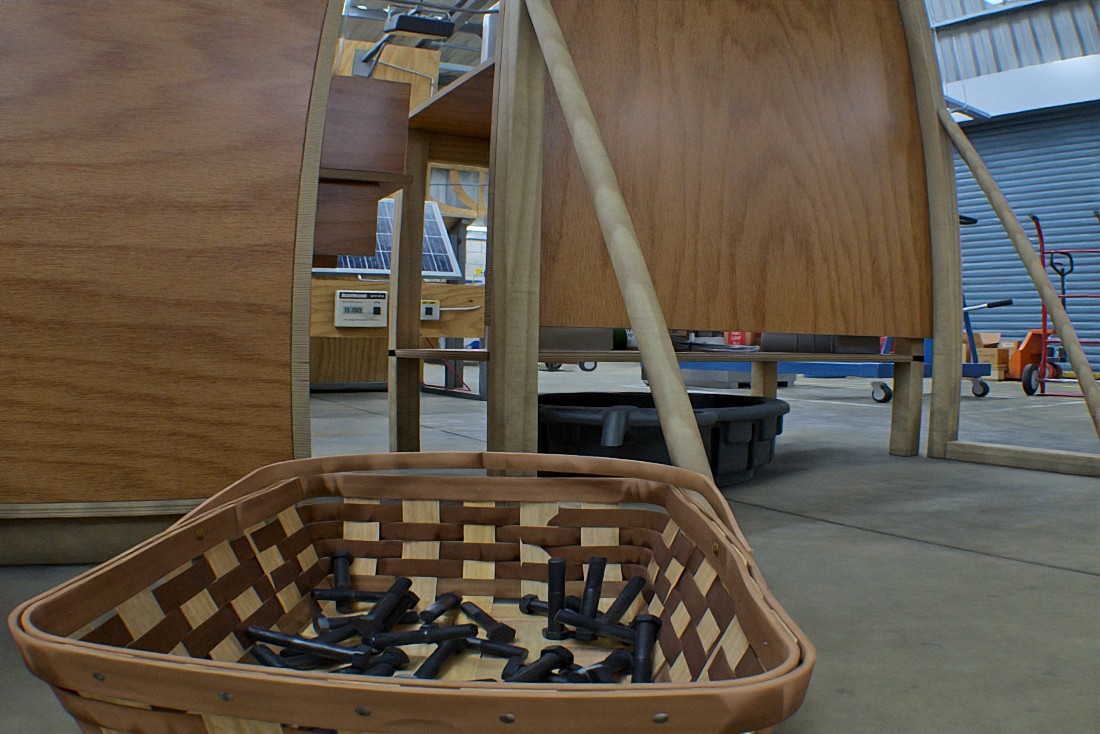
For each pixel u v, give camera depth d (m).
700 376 4.244
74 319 0.616
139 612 0.354
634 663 0.464
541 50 0.979
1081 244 5.774
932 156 1.448
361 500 0.656
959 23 6.664
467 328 2.986
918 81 1.445
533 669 0.417
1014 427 2.049
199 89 0.650
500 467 0.653
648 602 0.575
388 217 3.210
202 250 0.672
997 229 6.501
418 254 1.427
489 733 0.231
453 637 0.466
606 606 0.619
